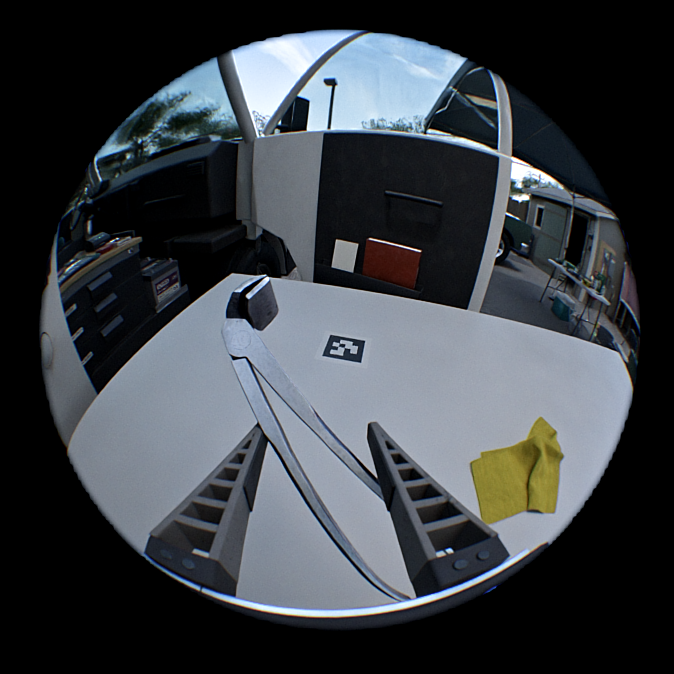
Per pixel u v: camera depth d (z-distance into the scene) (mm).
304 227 1146
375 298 702
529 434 333
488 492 254
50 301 244
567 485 223
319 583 163
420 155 750
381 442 114
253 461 95
